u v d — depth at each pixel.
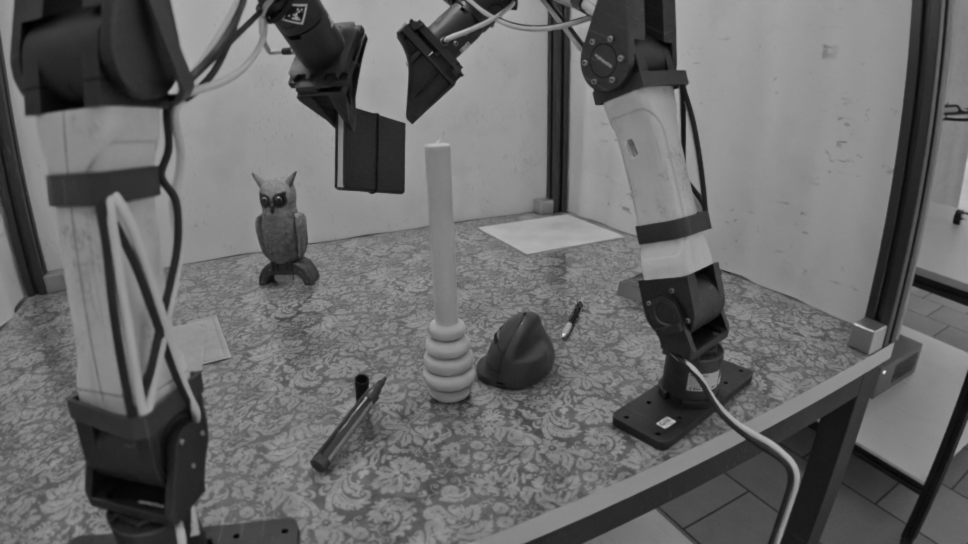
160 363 0.319
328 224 1.200
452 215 0.543
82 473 0.469
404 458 0.514
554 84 1.307
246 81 1.031
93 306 0.301
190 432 0.347
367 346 0.734
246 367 0.678
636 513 0.524
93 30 0.259
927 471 1.286
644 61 0.515
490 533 0.423
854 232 0.736
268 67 1.044
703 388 0.528
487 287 0.931
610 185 1.258
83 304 0.302
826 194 0.774
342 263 1.063
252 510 0.442
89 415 0.311
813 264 0.815
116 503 0.331
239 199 1.099
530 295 0.895
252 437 0.541
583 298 0.858
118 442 0.323
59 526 0.400
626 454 0.512
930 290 1.201
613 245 1.146
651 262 0.556
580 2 0.545
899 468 1.322
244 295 0.912
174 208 0.341
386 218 1.259
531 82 1.323
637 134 0.539
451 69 0.702
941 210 1.813
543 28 0.627
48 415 0.556
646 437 0.524
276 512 0.441
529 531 0.441
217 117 1.030
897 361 1.659
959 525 1.342
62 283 0.937
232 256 1.159
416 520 0.437
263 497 0.458
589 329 0.772
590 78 0.542
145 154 0.315
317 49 0.574
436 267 0.555
